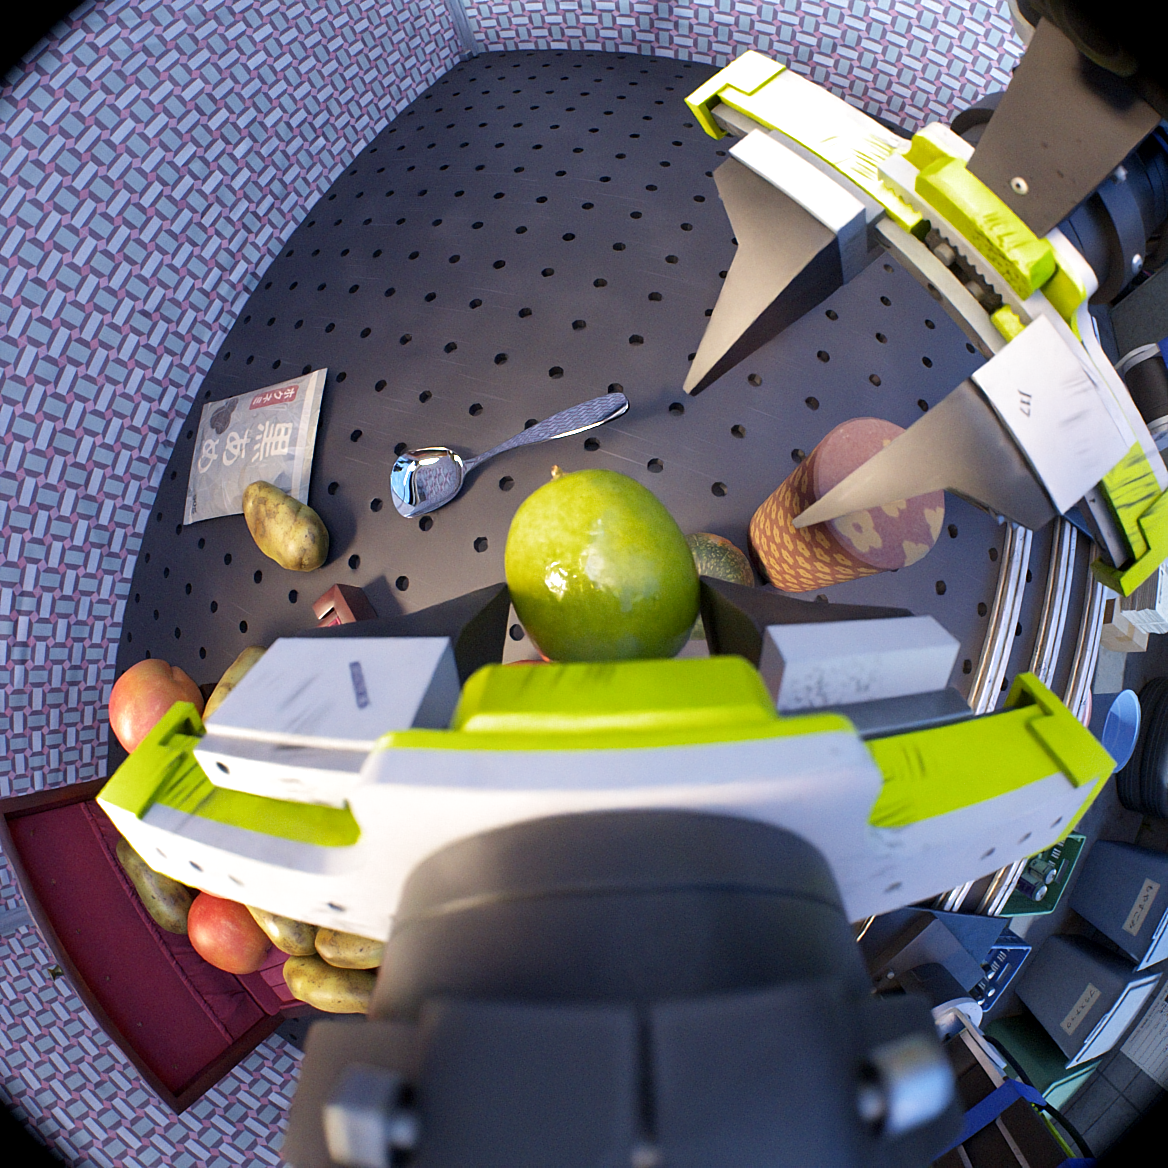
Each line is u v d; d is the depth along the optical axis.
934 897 0.306
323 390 0.408
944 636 0.075
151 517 0.429
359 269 0.419
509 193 0.407
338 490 0.395
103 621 0.393
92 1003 0.126
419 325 0.401
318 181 0.424
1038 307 0.062
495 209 0.406
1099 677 1.053
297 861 0.053
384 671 0.076
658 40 0.383
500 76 0.440
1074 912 0.949
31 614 0.282
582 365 0.379
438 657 0.079
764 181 0.088
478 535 0.377
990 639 0.314
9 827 0.161
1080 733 0.055
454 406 0.389
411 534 0.383
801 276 0.096
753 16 0.286
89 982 0.145
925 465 0.092
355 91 0.360
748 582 0.311
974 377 0.076
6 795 0.237
